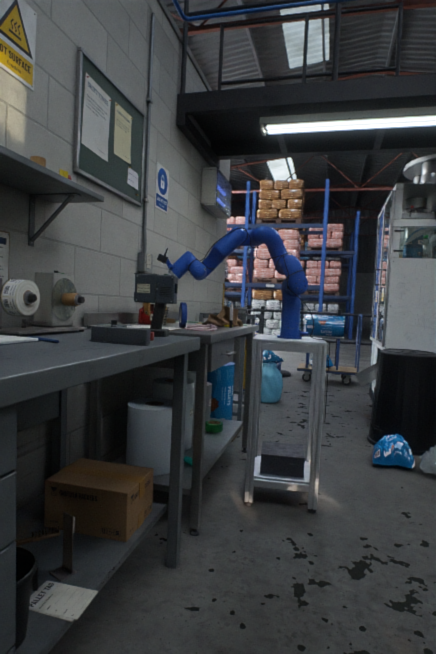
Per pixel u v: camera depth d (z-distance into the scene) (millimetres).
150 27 2306
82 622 1259
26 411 1460
